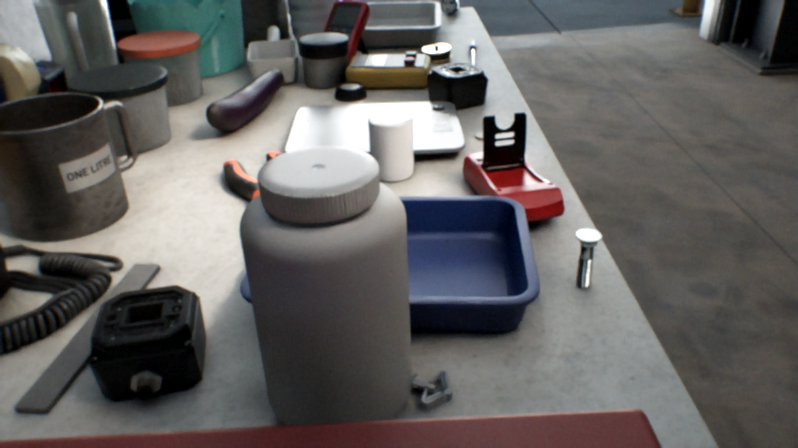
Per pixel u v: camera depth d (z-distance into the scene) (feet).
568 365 1.609
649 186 8.164
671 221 7.412
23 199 2.111
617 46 13.631
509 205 2.061
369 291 1.229
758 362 5.411
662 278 6.464
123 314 1.572
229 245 2.137
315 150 1.321
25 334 1.705
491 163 2.351
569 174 8.515
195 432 1.043
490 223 2.107
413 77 3.399
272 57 3.824
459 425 1.039
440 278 1.921
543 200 2.131
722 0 13.207
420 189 2.446
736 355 5.489
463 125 2.986
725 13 13.175
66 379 1.591
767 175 8.338
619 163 8.761
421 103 3.079
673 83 11.510
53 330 1.754
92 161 2.152
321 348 1.257
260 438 1.027
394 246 1.242
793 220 7.361
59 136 2.049
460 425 1.039
